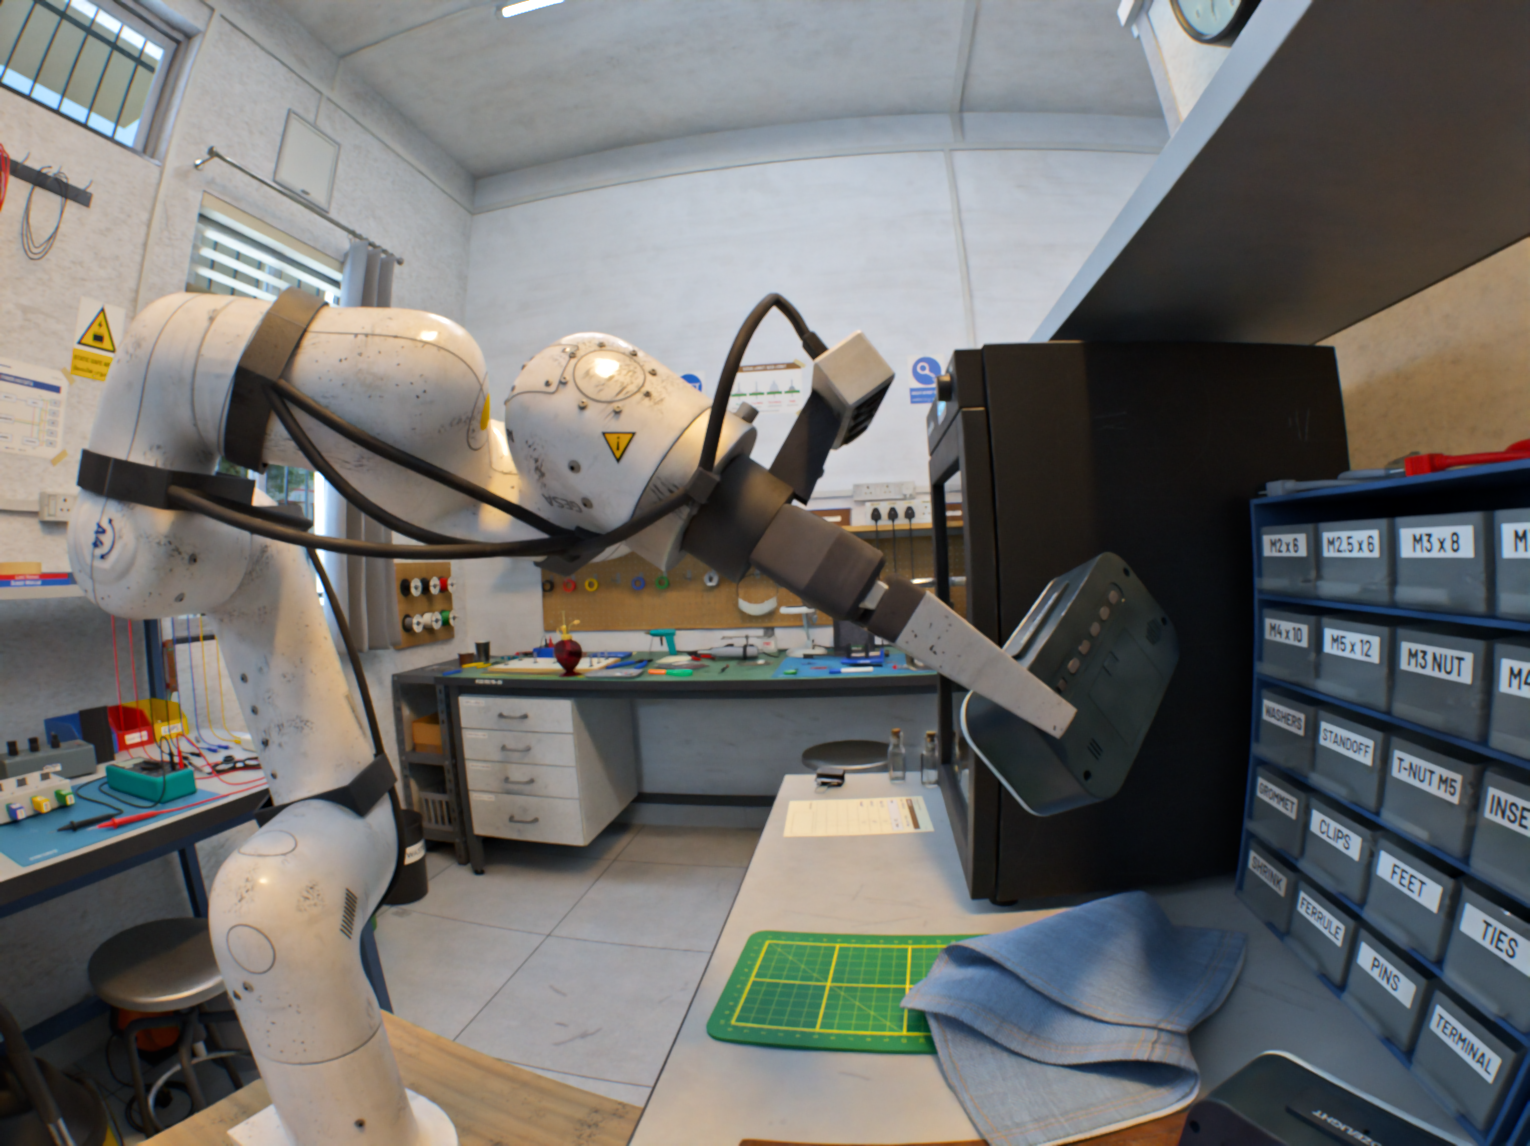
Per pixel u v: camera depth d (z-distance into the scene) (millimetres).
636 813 2865
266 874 256
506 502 301
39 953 847
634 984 1632
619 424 284
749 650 2485
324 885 278
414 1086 415
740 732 2817
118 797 816
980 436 474
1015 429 470
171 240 1396
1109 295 444
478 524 335
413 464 275
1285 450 438
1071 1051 288
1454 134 182
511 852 2512
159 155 1311
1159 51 775
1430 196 237
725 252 2859
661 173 2895
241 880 248
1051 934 381
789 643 2794
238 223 1649
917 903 500
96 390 1211
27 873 505
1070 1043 295
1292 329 484
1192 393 450
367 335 265
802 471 308
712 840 2668
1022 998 336
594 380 288
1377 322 472
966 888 516
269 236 1786
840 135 2794
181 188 1396
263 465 303
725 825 2808
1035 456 468
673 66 2374
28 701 987
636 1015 1488
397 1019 503
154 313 242
